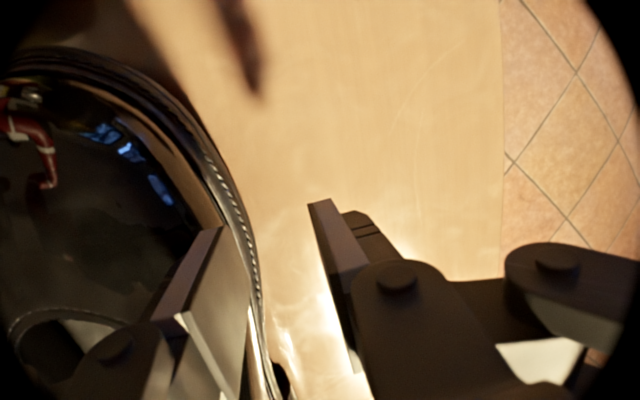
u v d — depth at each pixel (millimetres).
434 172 127
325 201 73
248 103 109
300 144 116
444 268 144
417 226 135
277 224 126
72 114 64
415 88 115
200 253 61
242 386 89
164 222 75
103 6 92
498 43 113
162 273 75
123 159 69
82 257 65
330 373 157
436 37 109
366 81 112
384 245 55
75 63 74
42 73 65
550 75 995
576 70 1001
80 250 64
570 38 957
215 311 53
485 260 146
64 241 63
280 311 140
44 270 62
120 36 96
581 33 954
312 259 133
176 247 77
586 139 1099
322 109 113
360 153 121
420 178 127
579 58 985
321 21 103
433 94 116
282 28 103
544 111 1037
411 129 120
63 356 102
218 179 103
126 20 95
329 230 57
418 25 107
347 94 113
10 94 58
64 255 63
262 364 118
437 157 125
